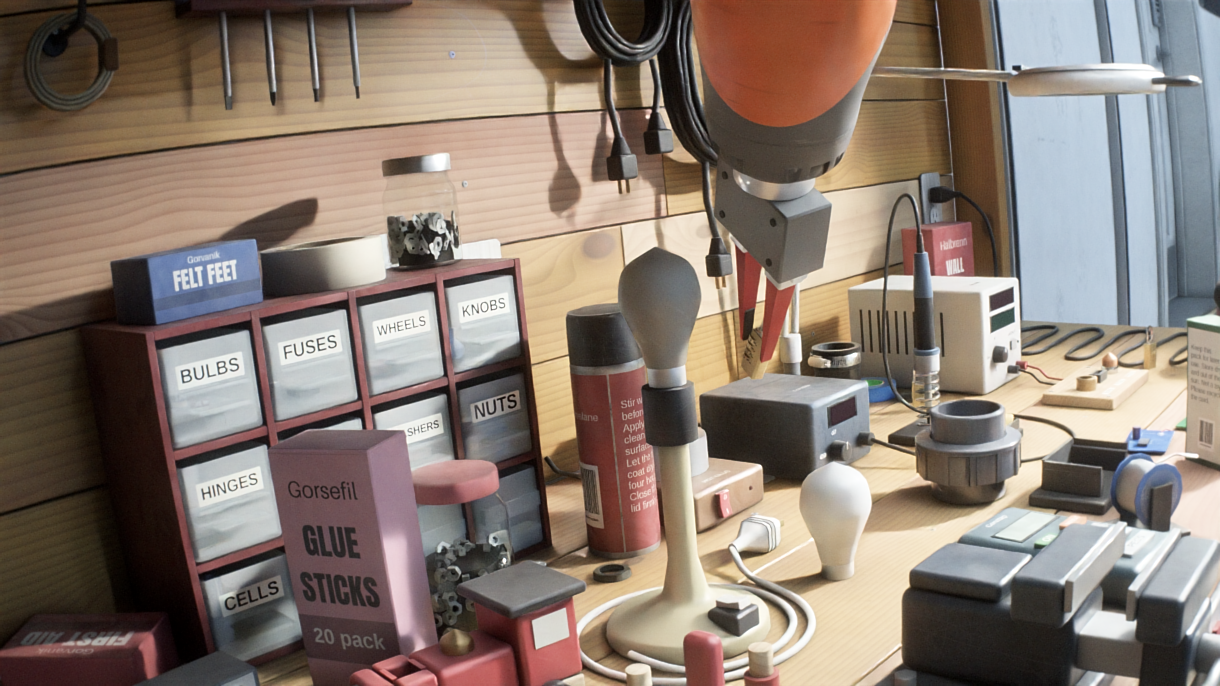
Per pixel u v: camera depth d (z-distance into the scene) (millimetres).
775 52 631
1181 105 3663
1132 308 2857
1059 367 1528
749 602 774
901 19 1769
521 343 990
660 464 787
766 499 1102
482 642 679
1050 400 1326
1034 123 2261
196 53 889
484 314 952
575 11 1174
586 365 953
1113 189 2685
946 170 1901
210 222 914
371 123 1032
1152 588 540
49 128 793
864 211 1695
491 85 1139
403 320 890
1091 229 2561
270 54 919
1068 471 968
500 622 684
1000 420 1004
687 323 756
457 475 821
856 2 604
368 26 1020
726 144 713
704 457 1080
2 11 743
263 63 940
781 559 938
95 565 844
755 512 1067
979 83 1840
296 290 864
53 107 752
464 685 650
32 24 767
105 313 845
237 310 800
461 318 934
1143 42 2916
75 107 765
